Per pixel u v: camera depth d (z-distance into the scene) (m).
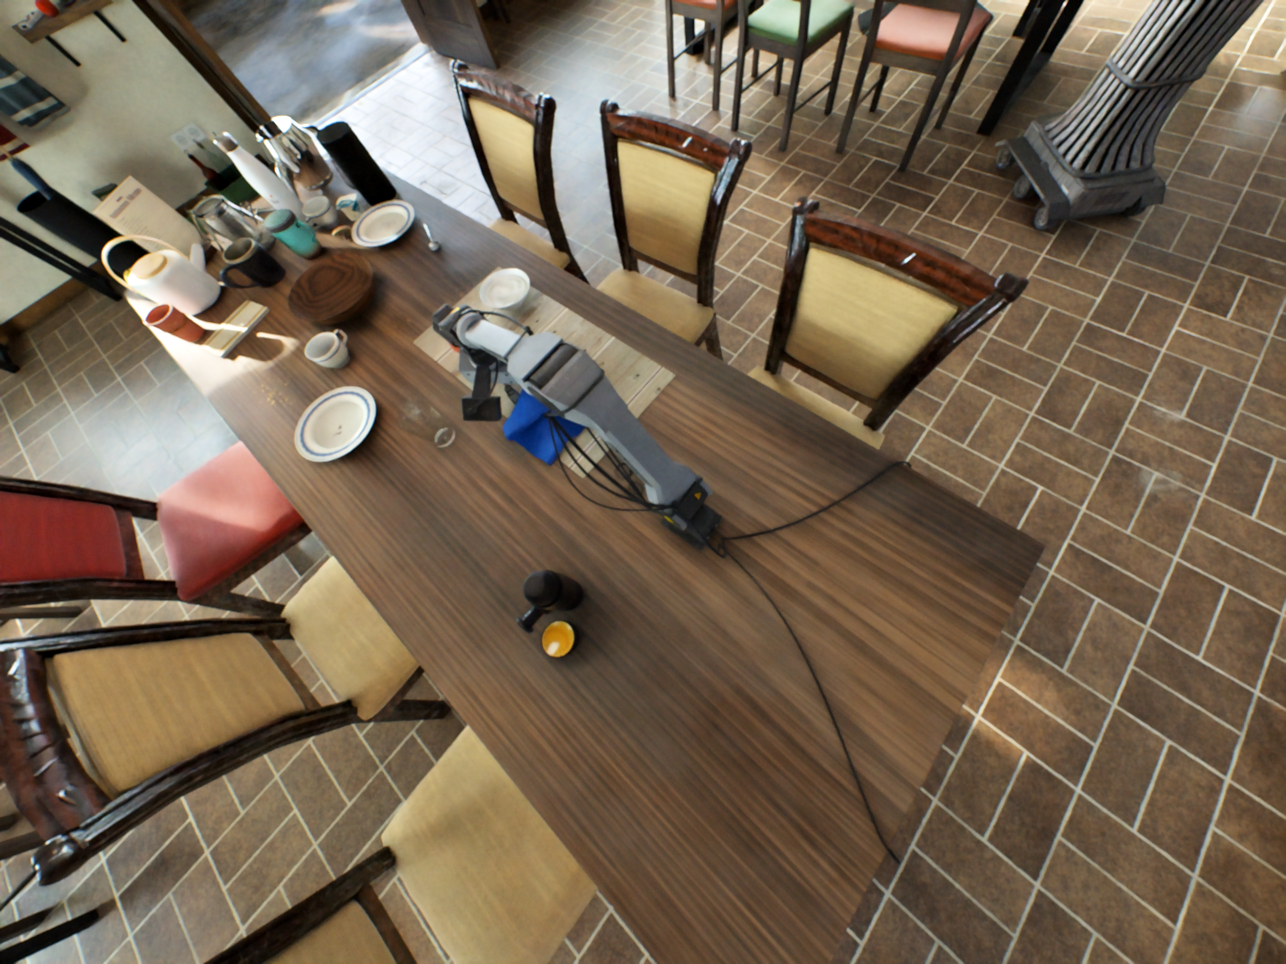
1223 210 1.835
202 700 0.822
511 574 0.812
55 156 2.335
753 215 2.185
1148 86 1.525
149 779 0.677
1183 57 1.454
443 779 0.935
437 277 1.178
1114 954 1.021
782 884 0.587
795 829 0.609
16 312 2.517
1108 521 1.402
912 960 1.059
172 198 2.738
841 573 0.739
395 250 1.248
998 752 1.200
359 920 0.764
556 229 1.497
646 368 0.963
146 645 0.858
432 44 3.301
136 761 0.689
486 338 0.635
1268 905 1.021
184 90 2.543
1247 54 2.203
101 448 2.104
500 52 3.232
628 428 0.576
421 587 0.824
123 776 0.668
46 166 2.330
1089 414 1.553
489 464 0.916
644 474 0.618
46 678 0.734
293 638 1.149
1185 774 1.133
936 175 2.135
